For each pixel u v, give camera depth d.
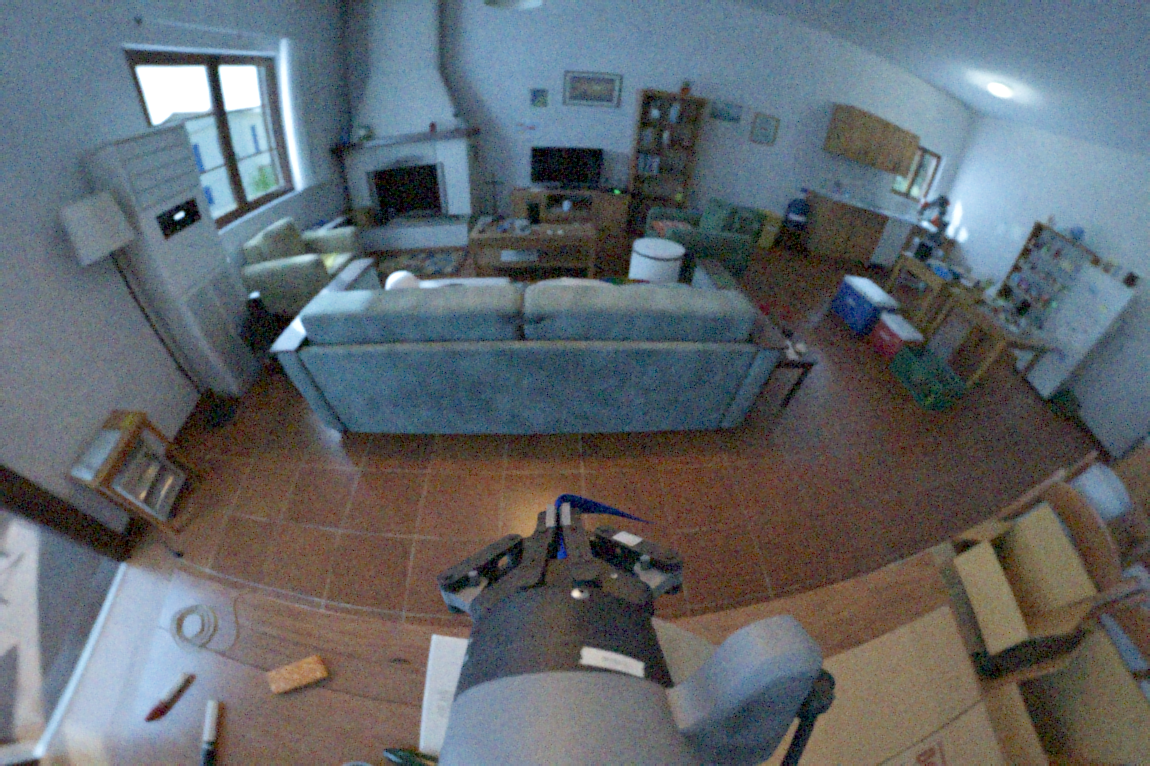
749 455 1.650
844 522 1.367
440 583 0.154
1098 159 1.180
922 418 1.910
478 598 0.144
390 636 0.426
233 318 1.555
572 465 1.559
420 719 0.330
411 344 1.207
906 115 2.787
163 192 0.842
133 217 0.738
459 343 1.225
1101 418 1.677
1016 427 1.883
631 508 1.416
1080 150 1.326
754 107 3.010
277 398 1.692
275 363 1.639
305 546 1.118
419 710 0.341
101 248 0.600
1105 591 0.281
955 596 0.553
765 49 2.455
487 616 0.111
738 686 0.066
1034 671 0.262
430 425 1.516
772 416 1.857
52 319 0.516
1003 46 0.867
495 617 0.108
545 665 0.080
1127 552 0.352
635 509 1.413
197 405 1.491
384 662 0.391
